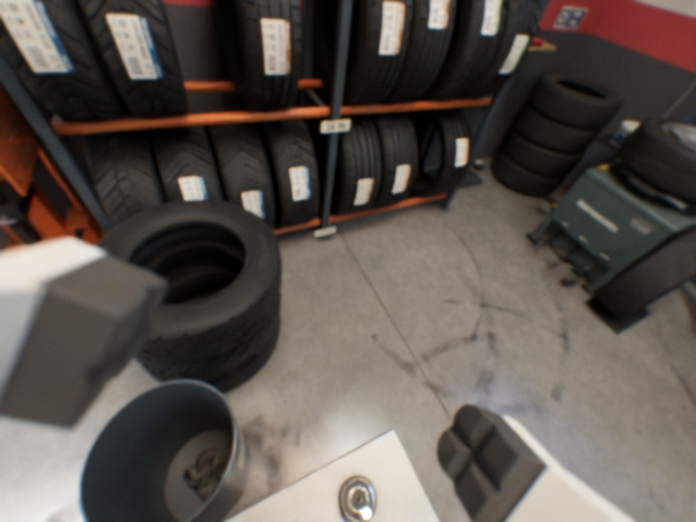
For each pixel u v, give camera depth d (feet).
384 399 4.570
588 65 8.151
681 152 4.898
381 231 6.991
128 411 2.636
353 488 1.426
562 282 6.761
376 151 5.270
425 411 4.543
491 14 4.221
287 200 5.007
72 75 2.801
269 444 3.987
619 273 6.099
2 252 5.242
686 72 6.621
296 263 6.020
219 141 4.404
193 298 5.159
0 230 5.390
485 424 0.223
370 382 4.705
